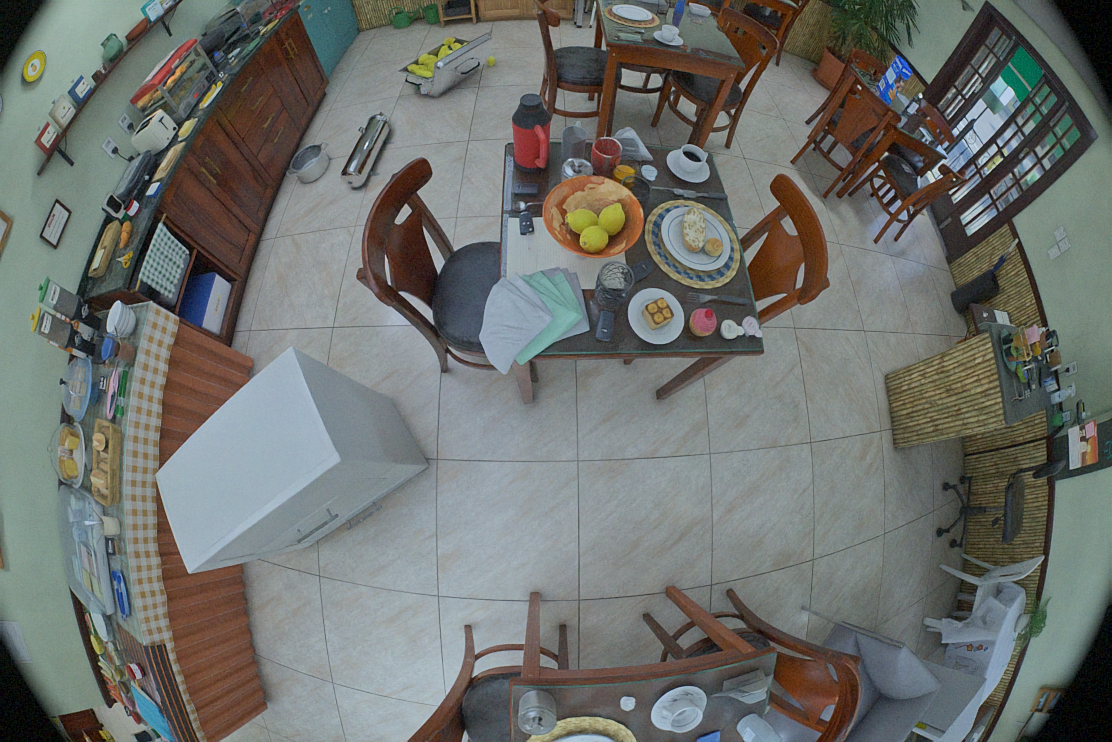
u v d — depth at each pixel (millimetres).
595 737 565
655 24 1325
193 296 1438
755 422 1599
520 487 1511
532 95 803
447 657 1277
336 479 904
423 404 1600
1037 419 847
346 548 1402
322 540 1404
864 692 759
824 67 2380
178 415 1066
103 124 657
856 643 889
